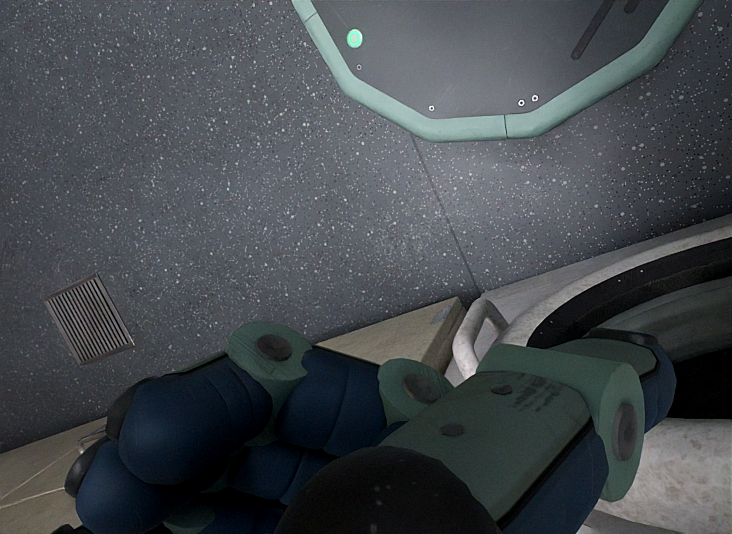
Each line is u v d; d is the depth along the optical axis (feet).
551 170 2.872
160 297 4.075
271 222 3.563
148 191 3.846
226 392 0.203
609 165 2.774
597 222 2.863
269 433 0.231
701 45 2.531
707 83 2.559
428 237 3.207
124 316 4.252
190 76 3.482
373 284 3.420
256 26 3.237
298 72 3.220
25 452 4.064
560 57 2.007
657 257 1.974
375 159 3.194
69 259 4.284
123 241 4.050
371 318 3.492
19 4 3.784
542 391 0.170
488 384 0.178
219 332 3.969
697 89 2.576
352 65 2.280
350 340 2.898
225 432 0.198
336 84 3.157
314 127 3.276
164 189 3.793
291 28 3.165
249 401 0.209
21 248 4.425
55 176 4.100
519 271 3.072
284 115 3.325
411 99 2.231
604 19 1.934
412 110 2.243
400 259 3.308
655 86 2.625
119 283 4.177
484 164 2.982
